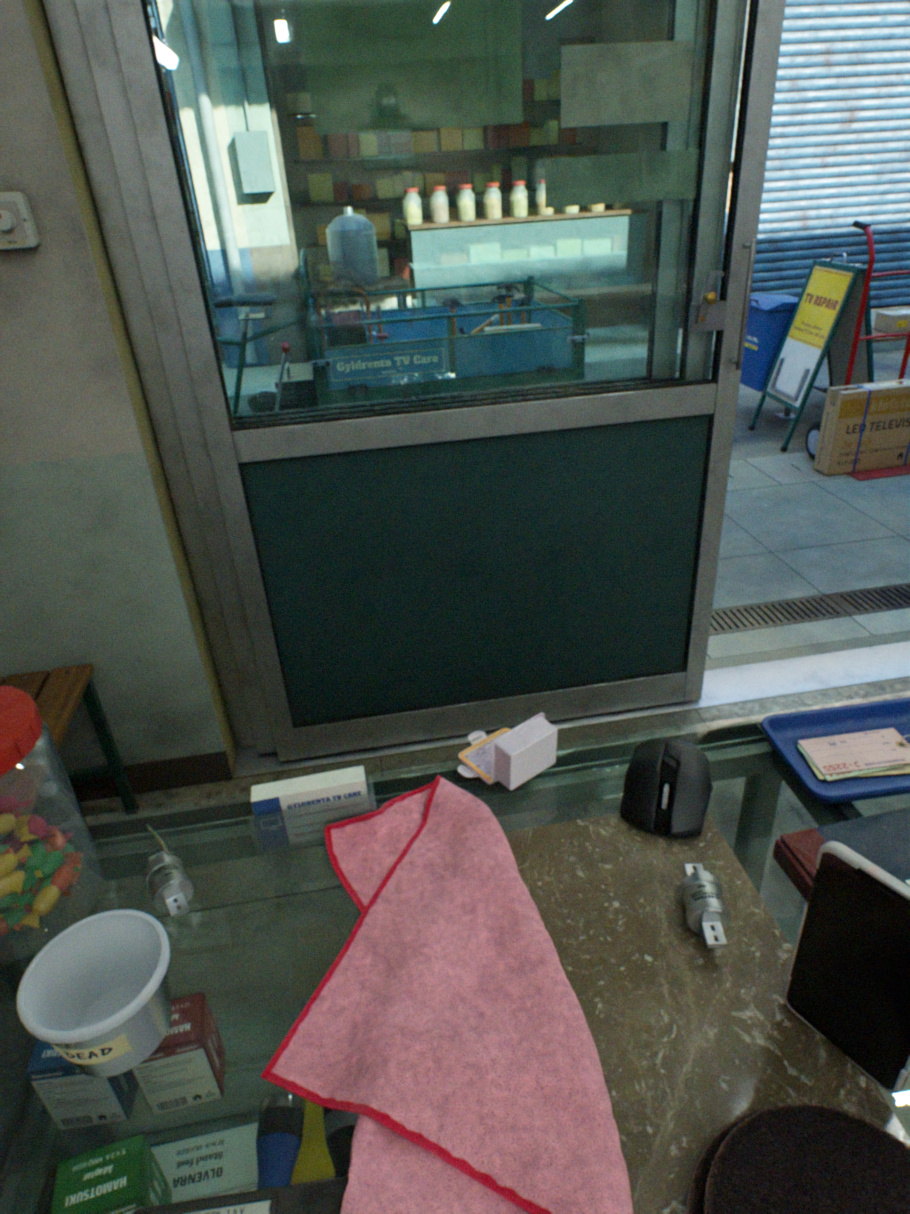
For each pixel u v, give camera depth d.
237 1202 0.378
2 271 1.405
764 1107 0.427
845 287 3.708
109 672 1.836
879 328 4.417
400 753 2.104
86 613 1.754
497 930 0.524
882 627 2.520
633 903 0.550
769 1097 0.432
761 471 3.828
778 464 3.893
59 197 1.365
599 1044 0.463
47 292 1.433
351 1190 0.376
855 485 3.594
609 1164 0.395
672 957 0.511
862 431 3.622
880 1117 0.420
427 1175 0.398
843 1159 0.378
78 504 1.631
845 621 2.565
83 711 1.876
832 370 4.251
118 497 1.638
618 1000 0.487
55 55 1.363
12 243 1.354
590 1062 0.442
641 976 0.500
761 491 3.594
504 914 0.532
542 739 0.641
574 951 0.519
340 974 0.513
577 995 0.491
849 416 3.570
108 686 1.854
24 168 1.336
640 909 0.545
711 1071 0.446
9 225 1.327
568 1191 0.386
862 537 3.110
